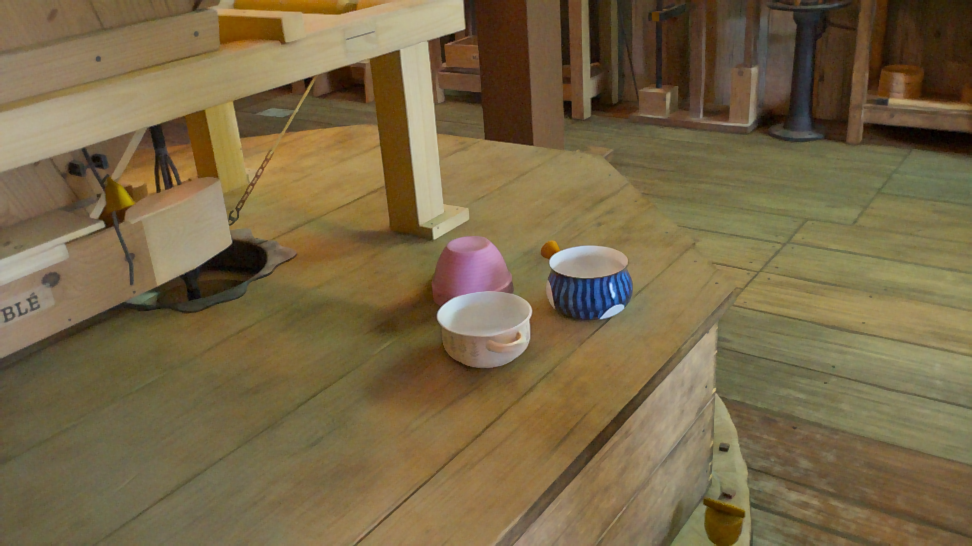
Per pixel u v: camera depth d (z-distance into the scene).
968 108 3.762
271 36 1.412
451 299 1.480
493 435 1.157
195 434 1.206
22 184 1.278
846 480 1.964
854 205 3.401
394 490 1.068
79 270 1.415
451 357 1.345
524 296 1.515
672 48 4.710
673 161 4.020
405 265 1.667
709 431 1.602
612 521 1.305
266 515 1.043
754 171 3.825
